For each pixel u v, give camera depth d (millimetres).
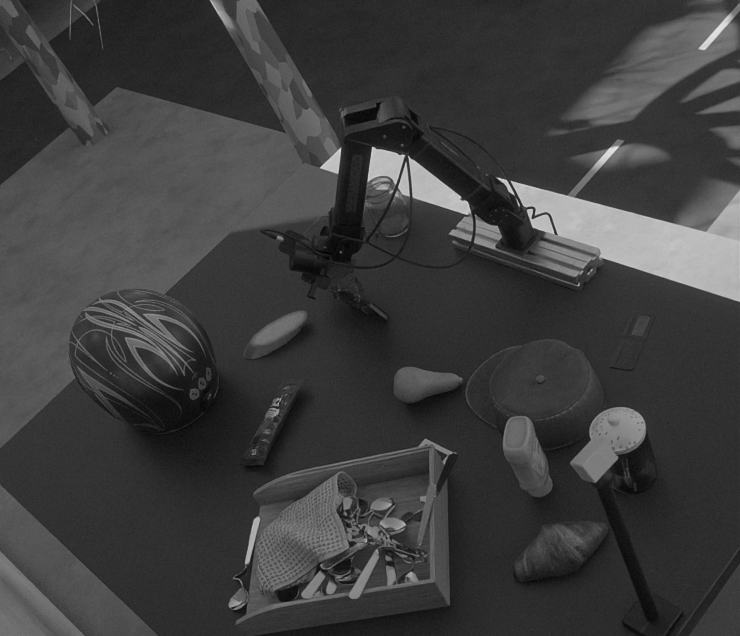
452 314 1975
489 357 1864
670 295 1806
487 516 1635
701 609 1421
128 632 2879
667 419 1634
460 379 1830
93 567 1873
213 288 2316
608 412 1524
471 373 1854
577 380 1655
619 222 3268
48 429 2191
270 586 1639
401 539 1650
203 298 2304
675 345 1728
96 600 3003
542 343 1734
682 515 1511
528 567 1515
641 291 1837
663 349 1731
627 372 1726
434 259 2104
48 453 2138
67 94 18006
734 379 1638
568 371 1676
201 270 2380
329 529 1629
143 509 1926
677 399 1652
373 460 1704
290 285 2220
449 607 1550
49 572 3149
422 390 1815
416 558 1615
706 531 1480
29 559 3219
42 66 17536
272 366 2065
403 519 1665
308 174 2487
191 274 2384
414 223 2208
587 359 1777
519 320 1899
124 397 1921
